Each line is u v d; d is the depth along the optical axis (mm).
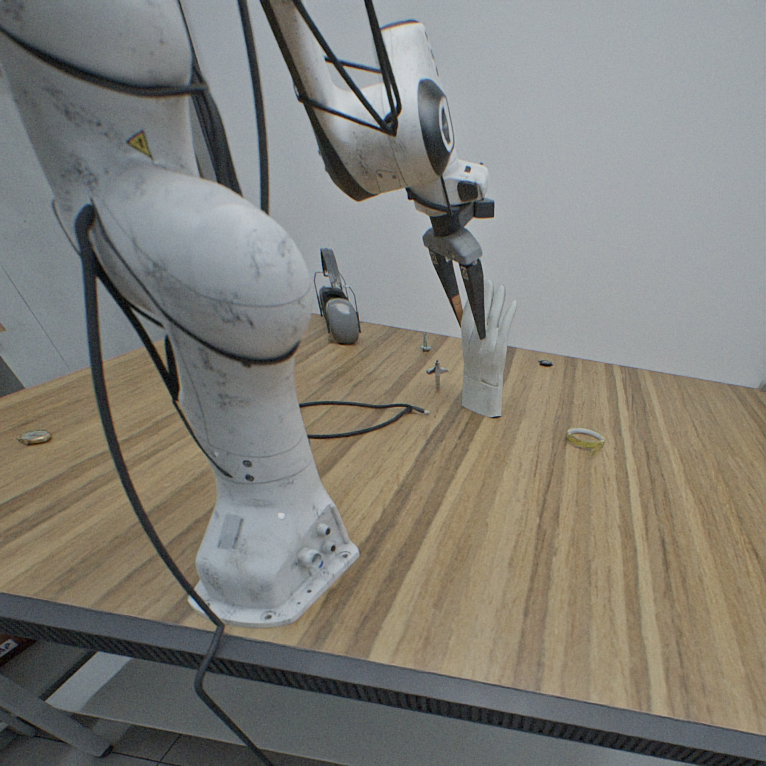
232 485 453
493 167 1064
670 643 539
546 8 876
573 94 956
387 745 958
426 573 579
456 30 915
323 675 455
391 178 554
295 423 447
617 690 479
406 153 526
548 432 940
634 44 893
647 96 942
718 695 490
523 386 1124
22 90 257
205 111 1047
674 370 1344
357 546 602
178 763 1089
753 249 1103
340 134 513
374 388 1004
